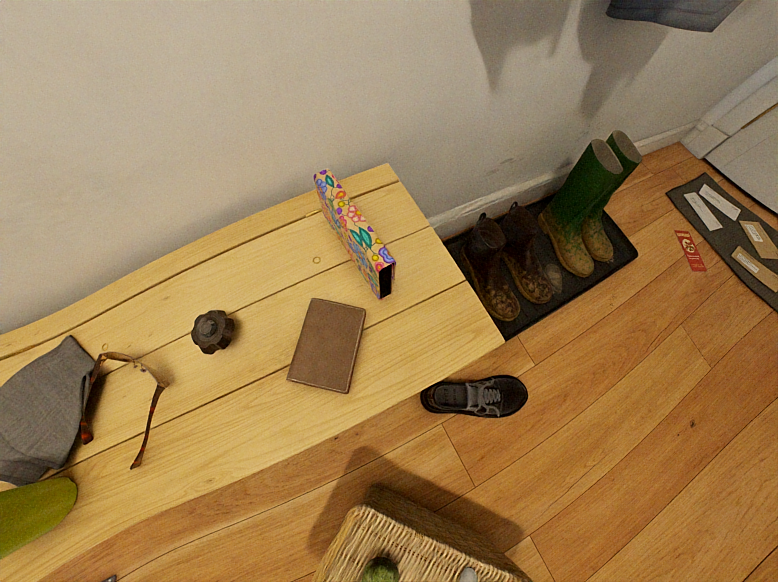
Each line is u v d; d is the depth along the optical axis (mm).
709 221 1101
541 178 983
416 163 637
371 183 523
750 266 1010
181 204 432
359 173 533
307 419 367
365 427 774
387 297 437
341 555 403
